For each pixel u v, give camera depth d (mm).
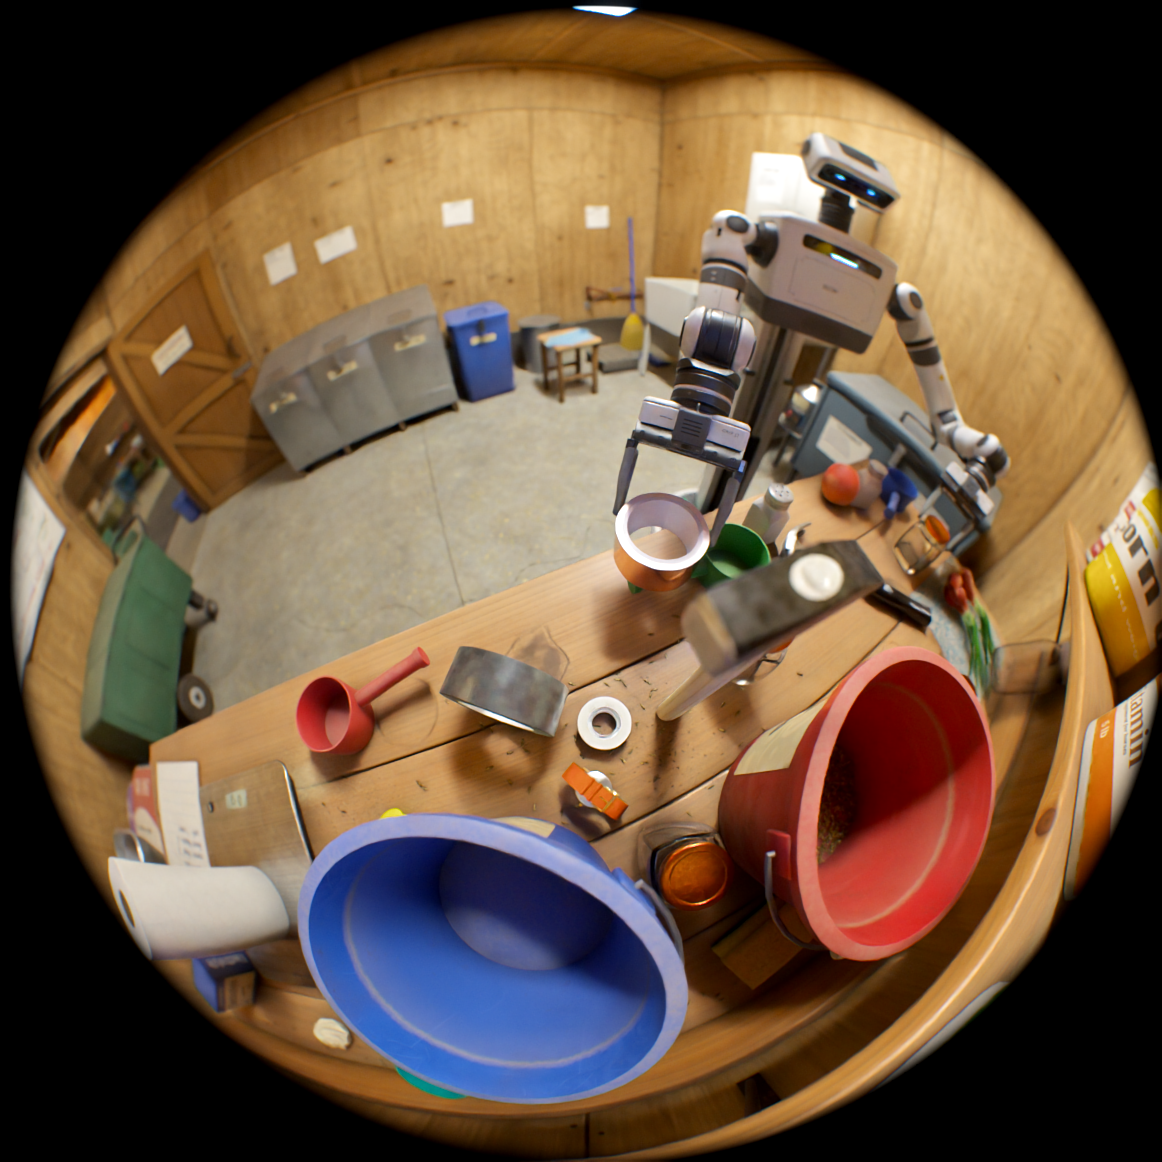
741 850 229
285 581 1504
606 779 316
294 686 359
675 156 1183
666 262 2142
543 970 201
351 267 1357
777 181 741
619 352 2557
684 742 343
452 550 1592
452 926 224
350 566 1550
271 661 1255
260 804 242
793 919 193
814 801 141
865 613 420
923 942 90
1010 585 627
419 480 1870
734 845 247
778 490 410
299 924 86
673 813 303
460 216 1409
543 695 277
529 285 2147
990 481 294
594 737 330
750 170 910
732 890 251
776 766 213
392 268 1538
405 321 1532
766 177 764
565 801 312
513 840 137
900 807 210
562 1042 91
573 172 1329
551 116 795
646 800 312
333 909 114
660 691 374
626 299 2559
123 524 2101
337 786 299
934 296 643
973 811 119
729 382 280
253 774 261
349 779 306
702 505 1283
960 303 534
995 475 292
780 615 107
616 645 402
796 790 153
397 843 160
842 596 110
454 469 1908
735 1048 90
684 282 1912
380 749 329
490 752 337
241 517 1822
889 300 364
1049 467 468
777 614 107
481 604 430
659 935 109
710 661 115
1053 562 369
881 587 411
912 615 398
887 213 511
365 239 1228
